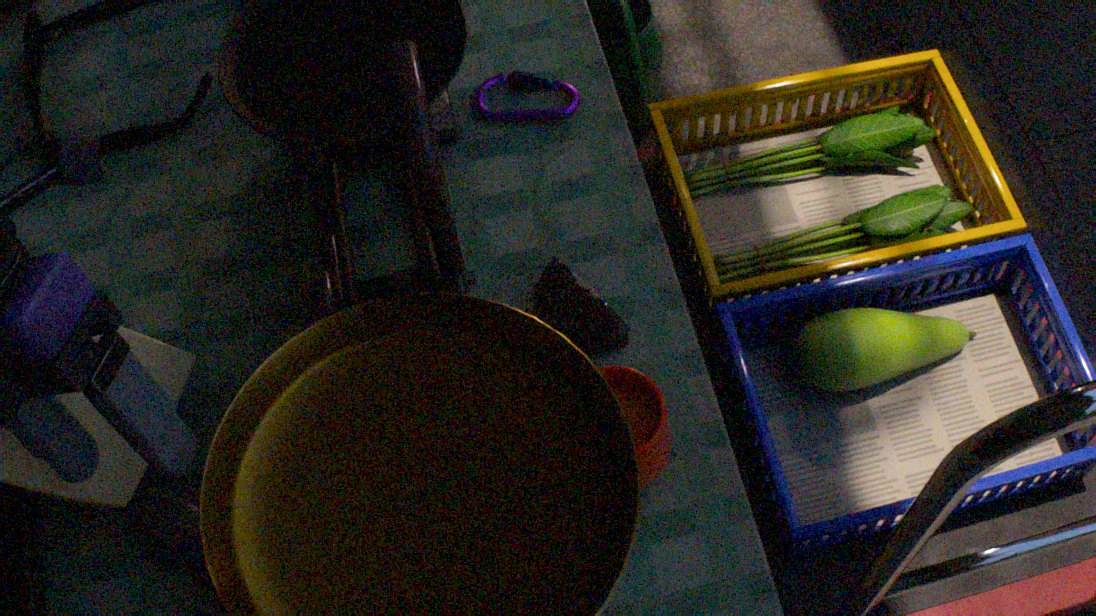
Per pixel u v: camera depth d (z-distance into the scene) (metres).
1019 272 1.404
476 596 0.547
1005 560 0.977
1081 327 1.617
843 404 1.391
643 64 1.670
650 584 0.685
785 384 1.407
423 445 0.586
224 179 0.841
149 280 0.802
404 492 0.574
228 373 0.764
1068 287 1.649
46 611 0.688
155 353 0.687
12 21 0.937
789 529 1.220
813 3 1.930
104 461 0.658
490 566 0.554
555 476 0.575
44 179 0.550
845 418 1.382
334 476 0.580
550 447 0.582
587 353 0.753
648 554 0.694
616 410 0.563
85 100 0.887
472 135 0.849
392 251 0.804
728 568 0.687
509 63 0.880
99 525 0.715
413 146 0.527
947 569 0.973
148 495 0.704
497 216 0.814
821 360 1.328
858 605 0.969
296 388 0.597
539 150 0.839
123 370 0.549
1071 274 1.659
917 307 1.450
